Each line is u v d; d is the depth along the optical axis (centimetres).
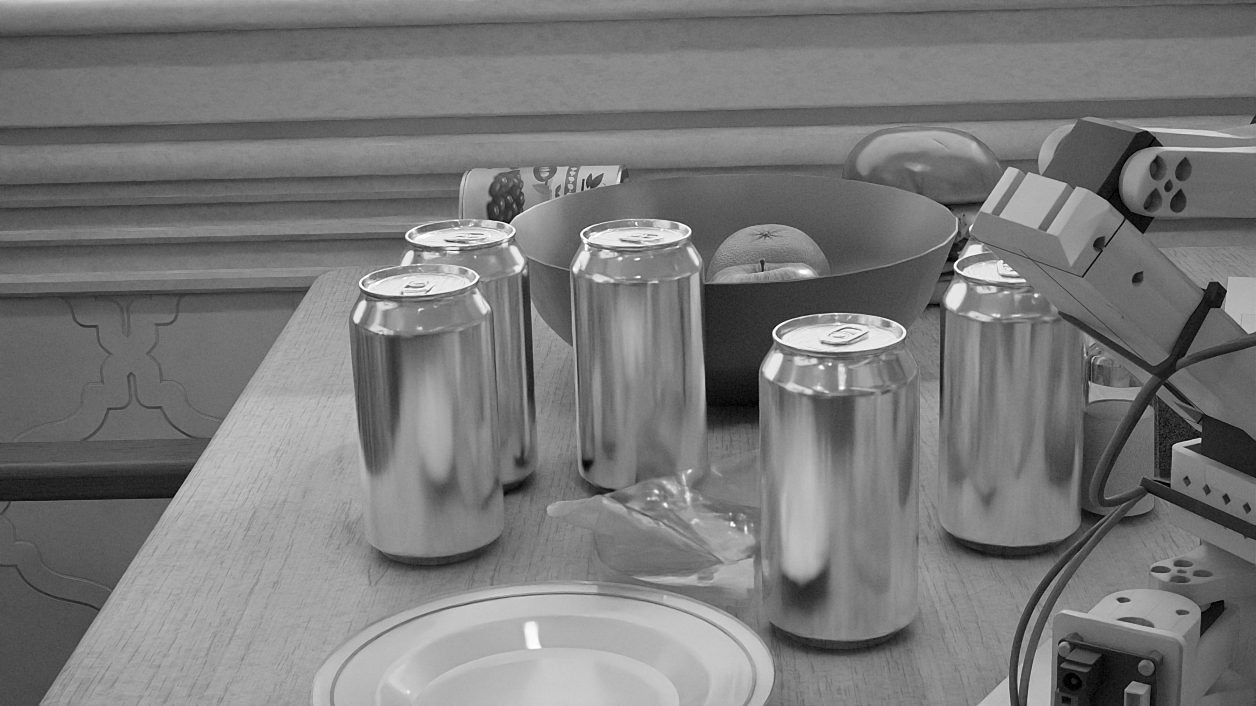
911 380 85.5
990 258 98.2
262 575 97.7
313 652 89.6
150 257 160.2
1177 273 65.9
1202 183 65.4
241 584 96.8
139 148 156.2
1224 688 73.9
